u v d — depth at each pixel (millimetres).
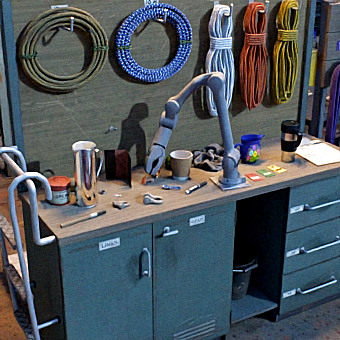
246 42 2983
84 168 2488
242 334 3100
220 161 2940
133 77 2773
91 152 2476
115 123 2830
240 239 3327
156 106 2909
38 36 2488
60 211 2527
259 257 3204
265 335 3094
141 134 2920
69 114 2701
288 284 3109
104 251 2474
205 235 2717
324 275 3230
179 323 2818
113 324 2624
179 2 2786
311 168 2951
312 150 3156
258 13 2975
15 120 2568
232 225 2778
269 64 3164
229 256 2834
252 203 3166
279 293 3115
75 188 2548
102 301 2554
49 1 2491
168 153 3034
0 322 3186
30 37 2454
